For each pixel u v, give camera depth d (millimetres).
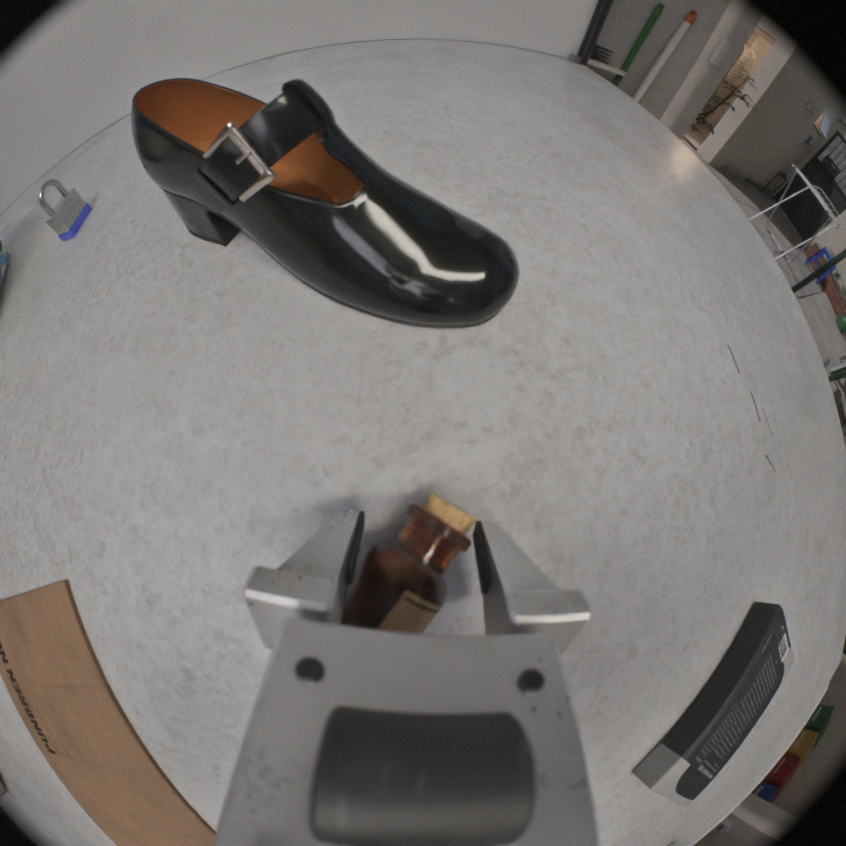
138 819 82
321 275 157
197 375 166
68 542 140
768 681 109
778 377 197
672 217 225
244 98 110
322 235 140
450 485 162
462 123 229
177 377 165
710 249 222
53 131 172
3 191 179
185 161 107
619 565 157
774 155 1362
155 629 136
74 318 171
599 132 253
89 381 162
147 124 87
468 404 170
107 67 141
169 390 164
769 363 199
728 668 129
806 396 199
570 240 200
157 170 115
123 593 138
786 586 154
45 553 135
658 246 211
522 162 219
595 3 181
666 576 156
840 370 1274
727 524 164
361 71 256
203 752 119
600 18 210
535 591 87
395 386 170
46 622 120
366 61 267
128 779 97
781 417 188
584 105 272
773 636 116
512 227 199
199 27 168
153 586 141
